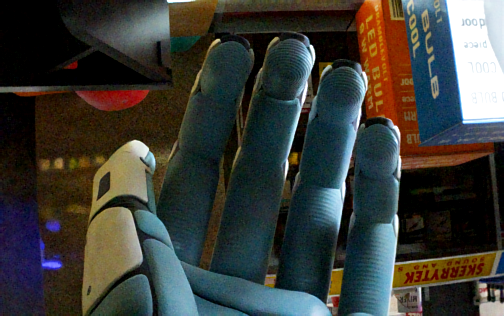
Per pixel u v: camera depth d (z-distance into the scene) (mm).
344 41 3313
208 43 2935
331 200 210
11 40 336
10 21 338
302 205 210
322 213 207
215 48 191
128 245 156
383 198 197
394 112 436
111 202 177
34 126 3077
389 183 195
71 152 2802
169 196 206
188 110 210
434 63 341
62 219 2761
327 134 203
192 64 2914
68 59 312
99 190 192
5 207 3011
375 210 199
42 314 2966
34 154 3060
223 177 2865
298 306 180
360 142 183
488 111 309
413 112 435
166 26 358
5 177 3029
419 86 369
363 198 199
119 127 2841
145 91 484
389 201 198
